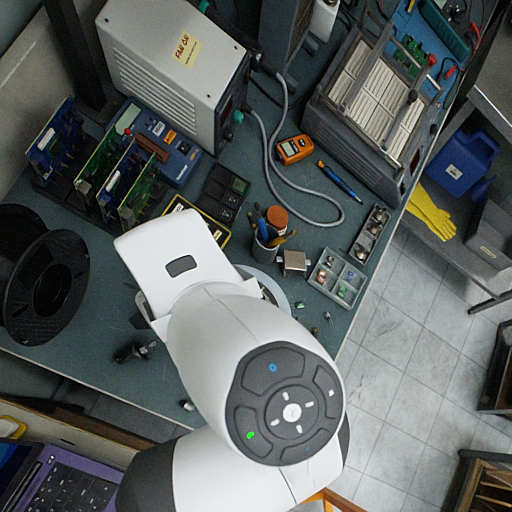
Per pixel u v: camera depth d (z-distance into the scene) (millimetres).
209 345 173
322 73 815
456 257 1645
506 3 1126
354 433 1686
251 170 746
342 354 1667
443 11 911
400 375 1796
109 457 652
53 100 586
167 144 659
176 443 242
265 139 748
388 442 1761
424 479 1846
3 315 450
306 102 799
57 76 572
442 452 1896
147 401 661
